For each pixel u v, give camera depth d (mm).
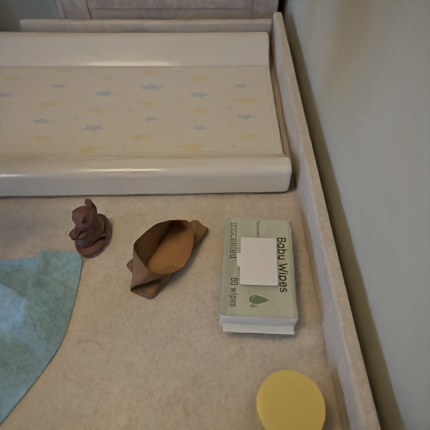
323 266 559
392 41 440
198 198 724
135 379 535
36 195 715
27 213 701
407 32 407
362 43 526
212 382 533
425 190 376
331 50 660
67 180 687
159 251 640
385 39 457
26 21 958
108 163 689
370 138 502
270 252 595
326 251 557
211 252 655
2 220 692
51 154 758
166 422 504
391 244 448
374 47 488
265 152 766
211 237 673
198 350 558
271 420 461
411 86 399
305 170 657
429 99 367
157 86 889
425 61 374
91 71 921
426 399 385
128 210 707
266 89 885
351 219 576
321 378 537
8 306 580
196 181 698
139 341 565
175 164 688
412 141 398
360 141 536
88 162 690
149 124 812
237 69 931
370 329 515
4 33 937
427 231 373
